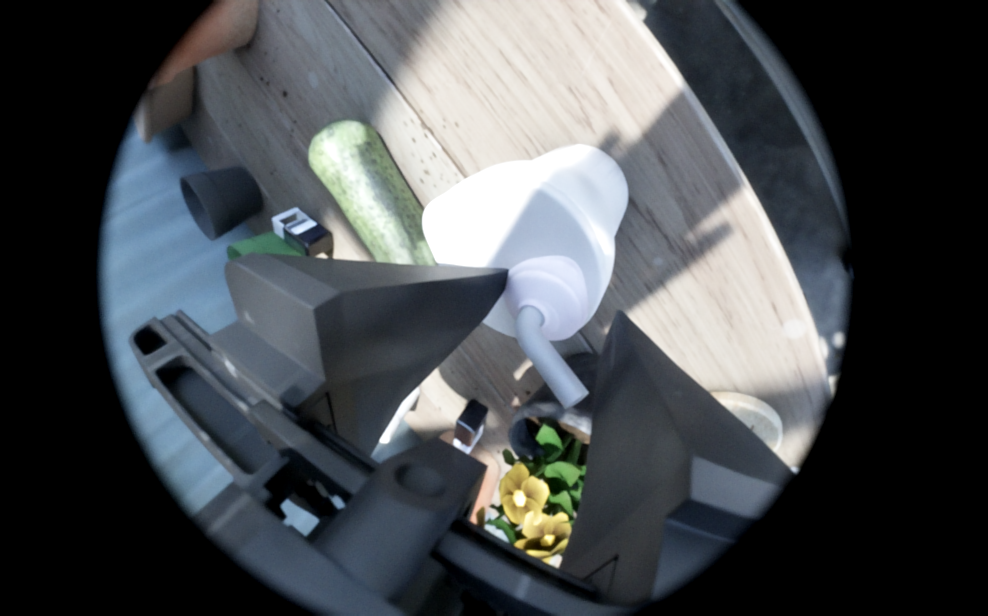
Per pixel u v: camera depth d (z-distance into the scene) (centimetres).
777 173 69.6
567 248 11.1
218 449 5.2
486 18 16.9
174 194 46.2
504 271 11.6
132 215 41.3
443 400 42.9
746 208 14.8
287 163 34.9
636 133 16.0
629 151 16.7
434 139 23.1
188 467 36.8
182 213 47.5
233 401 6.2
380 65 22.2
